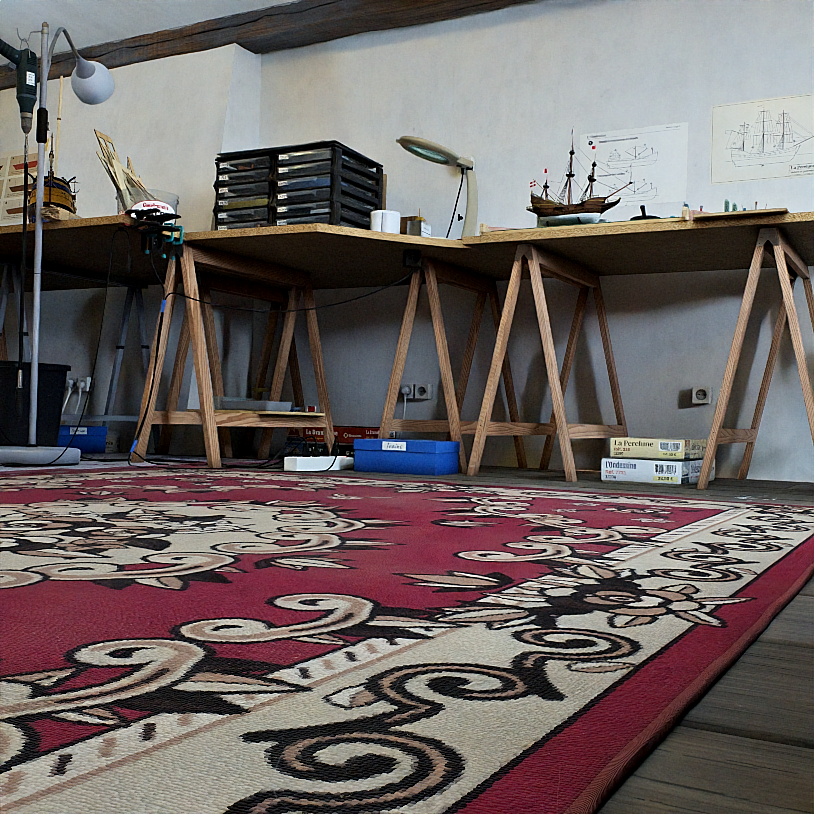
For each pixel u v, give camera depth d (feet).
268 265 12.072
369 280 13.394
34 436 10.127
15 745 1.681
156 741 1.721
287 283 12.632
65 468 9.292
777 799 1.593
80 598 2.997
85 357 15.001
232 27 14.570
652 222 9.467
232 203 13.135
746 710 2.086
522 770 1.616
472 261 11.567
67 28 15.621
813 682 2.335
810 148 11.309
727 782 1.663
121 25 15.305
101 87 11.266
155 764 1.610
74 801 1.447
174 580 3.380
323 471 10.612
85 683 2.077
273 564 3.788
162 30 15.246
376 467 10.785
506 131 13.158
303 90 14.779
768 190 11.525
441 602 3.110
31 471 8.936
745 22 11.695
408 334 11.515
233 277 13.449
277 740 1.744
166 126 15.026
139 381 14.382
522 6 13.088
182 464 10.709
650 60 12.237
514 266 10.331
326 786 1.532
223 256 11.312
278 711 1.911
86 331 15.088
